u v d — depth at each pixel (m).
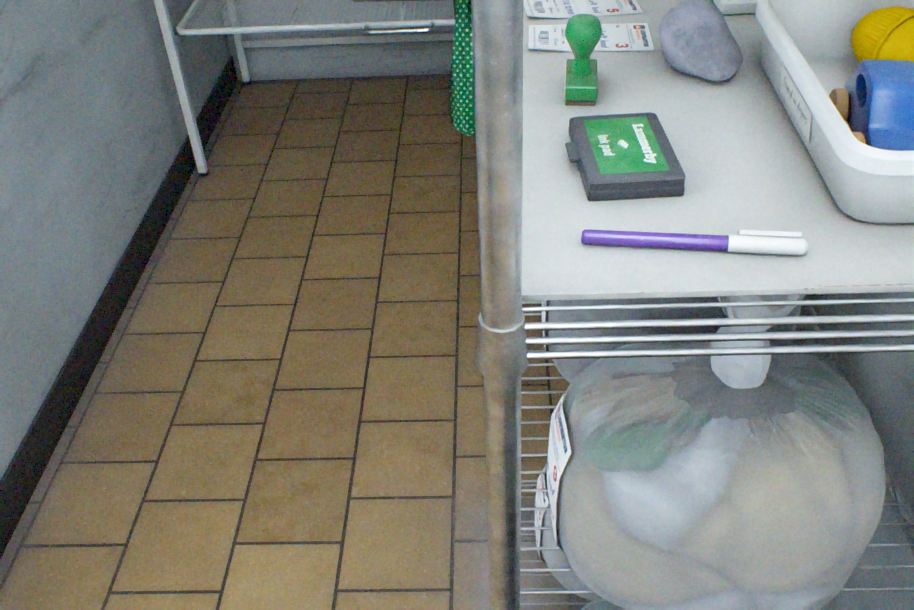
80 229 1.977
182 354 2.043
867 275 0.548
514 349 0.537
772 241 0.563
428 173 2.646
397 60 3.179
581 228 0.604
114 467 1.778
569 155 0.657
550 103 0.757
